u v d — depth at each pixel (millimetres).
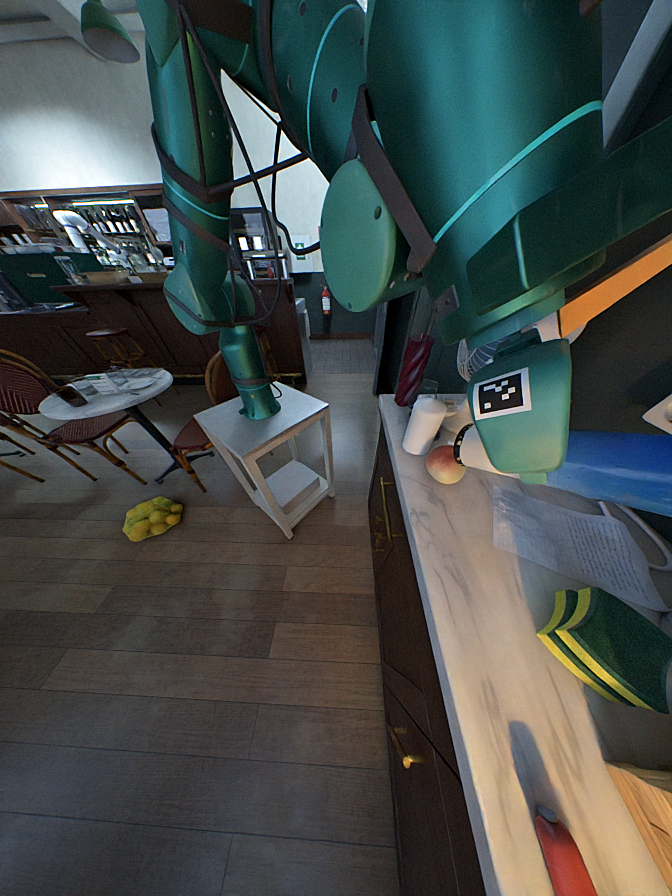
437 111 103
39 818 599
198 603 974
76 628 917
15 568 1111
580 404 451
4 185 2949
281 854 554
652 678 187
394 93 112
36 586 1044
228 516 1311
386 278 181
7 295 2179
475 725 202
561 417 110
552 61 86
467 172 108
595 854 157
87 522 1305
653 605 266
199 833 577
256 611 946
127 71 2308
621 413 384
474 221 116
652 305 346
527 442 124
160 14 208
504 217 110
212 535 1221
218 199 338
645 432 353
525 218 92
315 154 245
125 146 2673
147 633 898
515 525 351
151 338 2375
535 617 261
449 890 255
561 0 80
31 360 2628
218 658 835
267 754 668
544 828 156
